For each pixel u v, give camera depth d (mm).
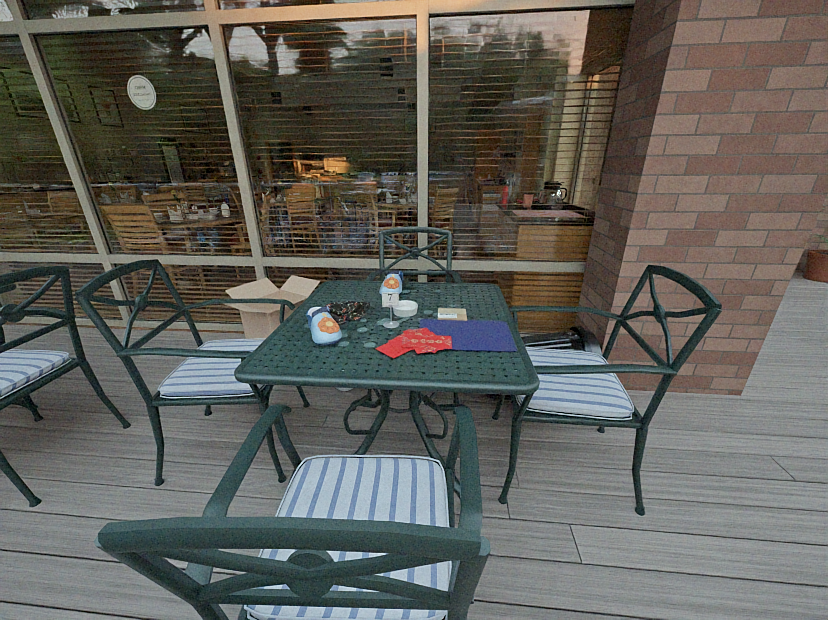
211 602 567
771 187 1642
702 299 1111
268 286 2515
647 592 1131
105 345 2718
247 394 1407
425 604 553
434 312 1426
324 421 1896
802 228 1697
